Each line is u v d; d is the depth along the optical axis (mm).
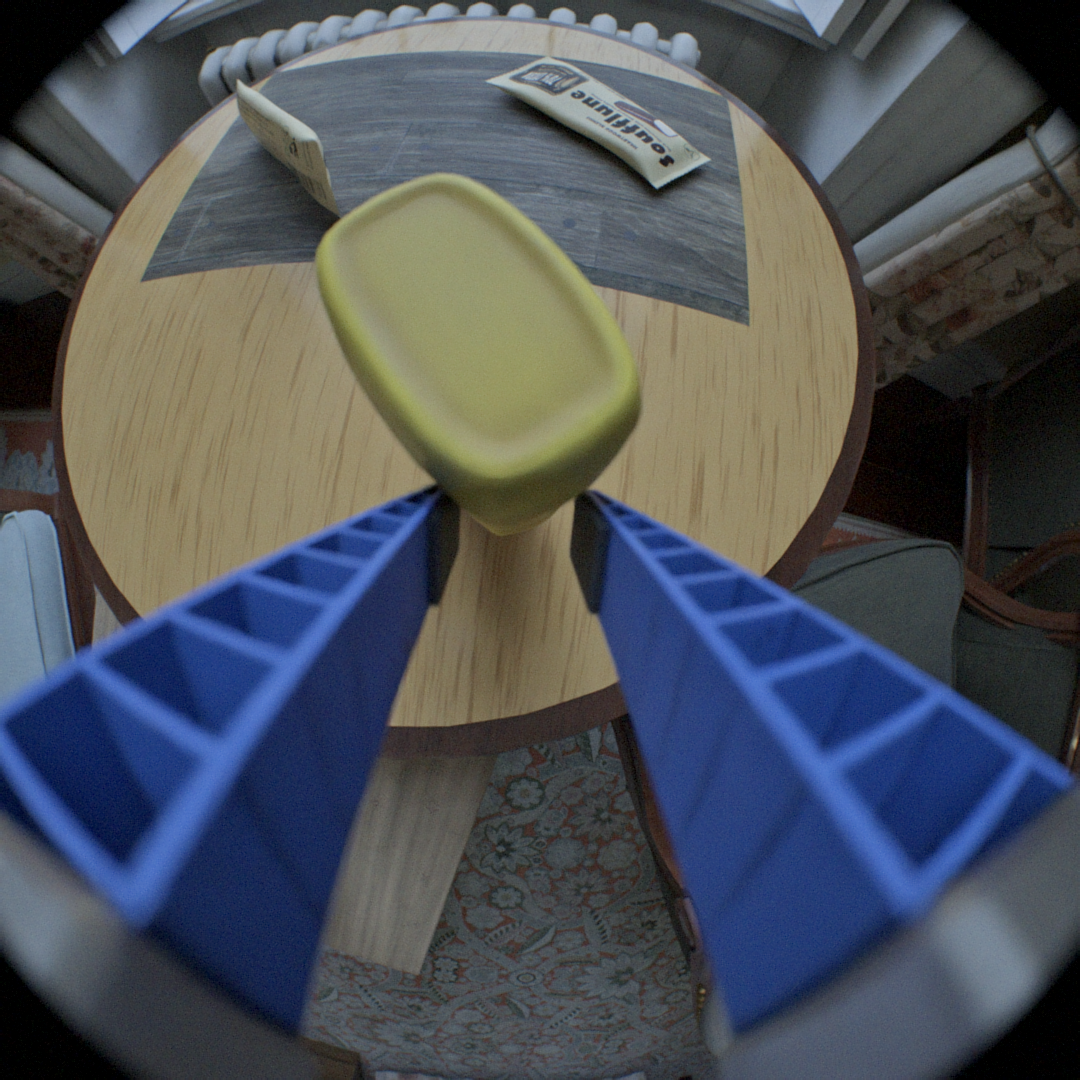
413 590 64
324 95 206
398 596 54
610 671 209
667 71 229
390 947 307
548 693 207
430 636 204
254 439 201
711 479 216
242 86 142
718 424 217
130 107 303
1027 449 435
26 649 337
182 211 198
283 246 204
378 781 312
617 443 71
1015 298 336
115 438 193
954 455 891
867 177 397
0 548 328
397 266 64
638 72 223
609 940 800
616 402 65
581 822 801
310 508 202
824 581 416
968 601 431
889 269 446
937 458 884
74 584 443
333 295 63
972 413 593
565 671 208
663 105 223
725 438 217
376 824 311
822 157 428
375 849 310
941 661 407
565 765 801
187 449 197
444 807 315
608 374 65
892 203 410
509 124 214
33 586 356
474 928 781
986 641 400
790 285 224
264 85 202
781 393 221
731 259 221
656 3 385
